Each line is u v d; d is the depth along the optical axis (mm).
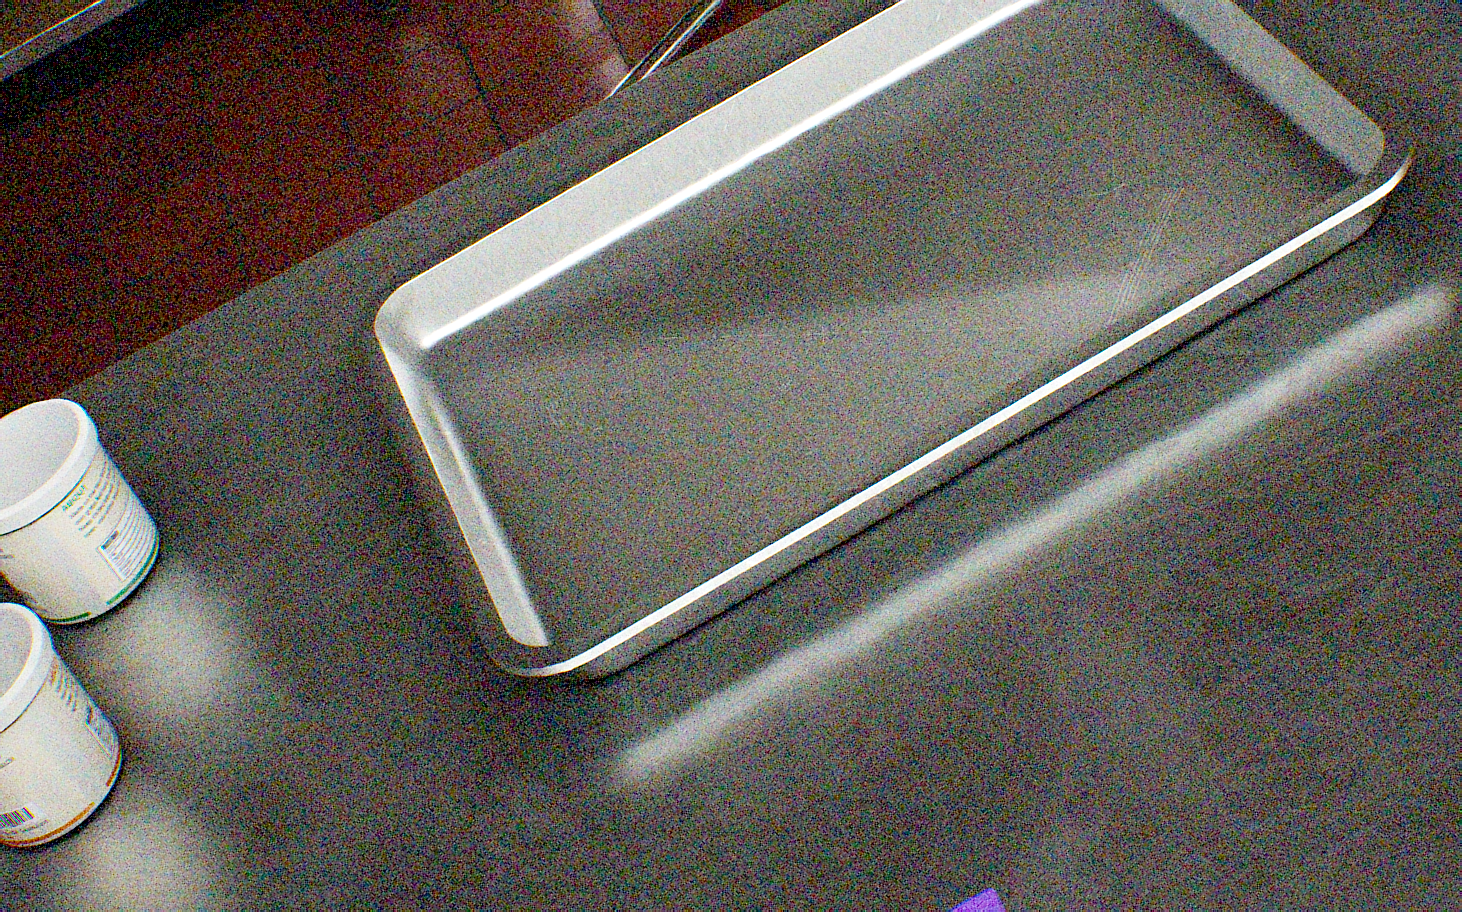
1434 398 864
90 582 1033
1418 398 866
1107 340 897
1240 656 815
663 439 993
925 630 873
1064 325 956
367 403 1083
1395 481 843
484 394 1055
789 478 951
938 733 838
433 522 960
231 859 914
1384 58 1002
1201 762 790
